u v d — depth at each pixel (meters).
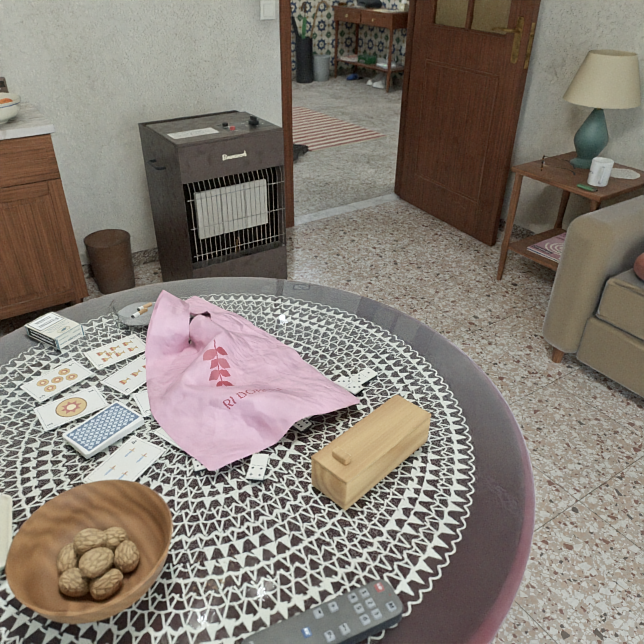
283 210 2.360
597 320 2.021
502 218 3.287
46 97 2.372
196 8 2.533
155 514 0.683
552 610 1.415
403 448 0.789
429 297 2.679
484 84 2.864
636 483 1.753
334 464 0.732
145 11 2.428
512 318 2.532
